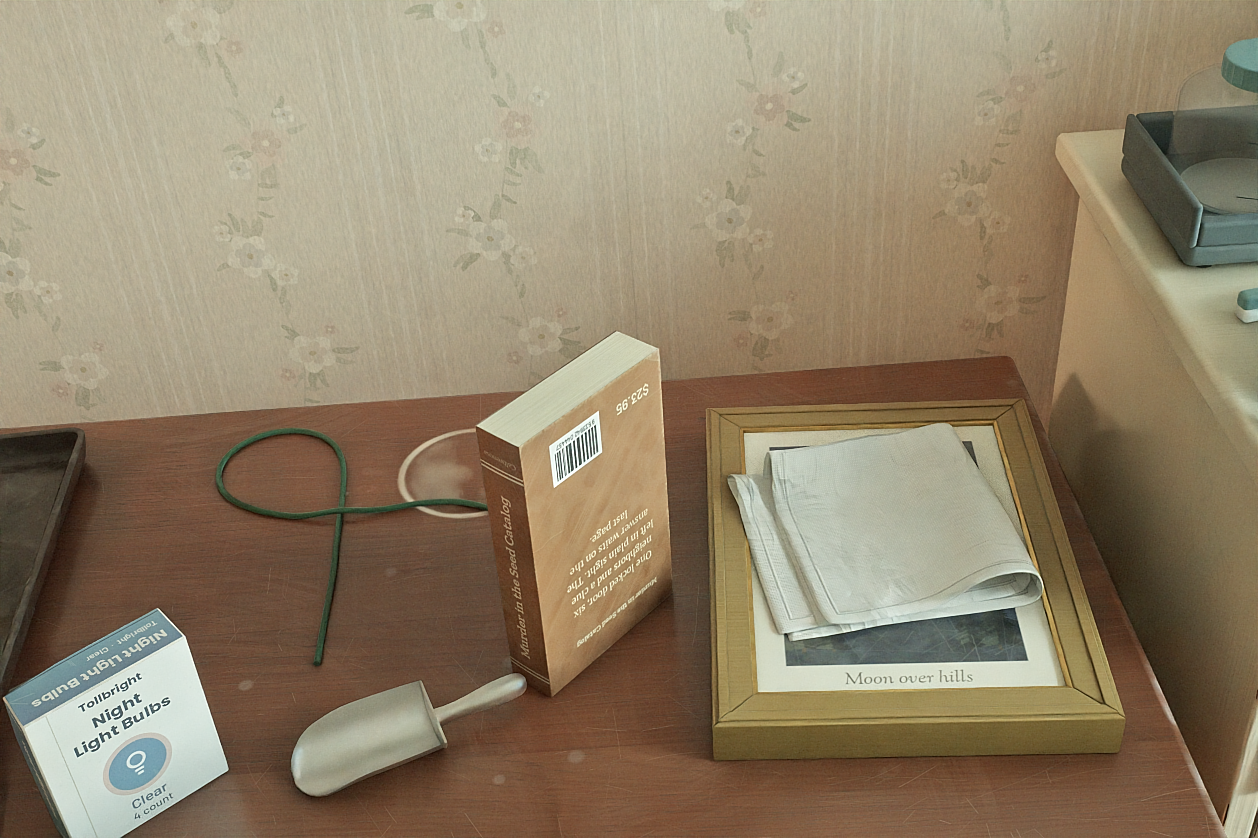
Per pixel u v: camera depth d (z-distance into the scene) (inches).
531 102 40.74
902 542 34.12
